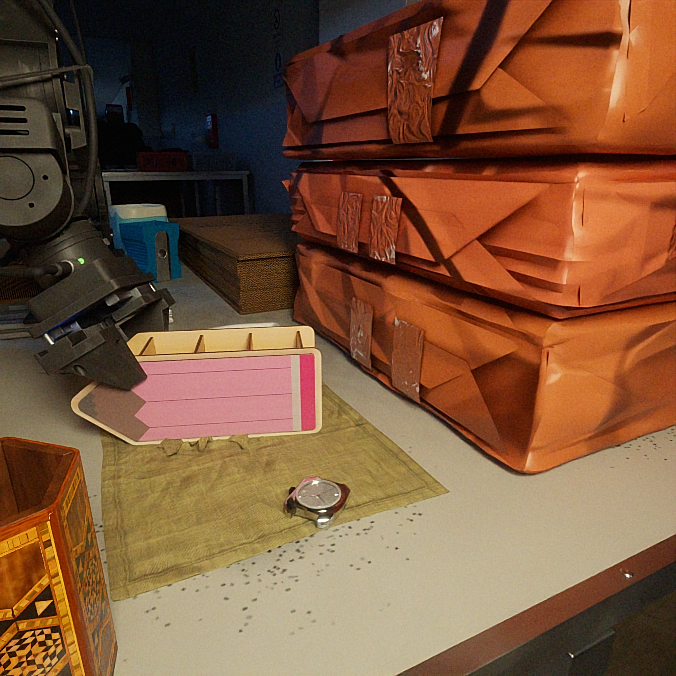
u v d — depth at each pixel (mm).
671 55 258
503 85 302
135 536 298
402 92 380
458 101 337
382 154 440
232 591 262
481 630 240
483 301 377
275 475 356
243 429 399
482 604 254
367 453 383
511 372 353
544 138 288
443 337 397
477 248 349
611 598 258
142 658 227
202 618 247
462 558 284
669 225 310
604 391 350
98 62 8770
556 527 308
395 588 264
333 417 437
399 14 401
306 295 635
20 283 801
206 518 313
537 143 294
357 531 305
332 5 1904
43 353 335
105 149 5118
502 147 319
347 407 455
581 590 261
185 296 841
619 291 310
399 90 383
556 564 279
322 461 373
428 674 219
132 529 304
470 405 379
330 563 280
